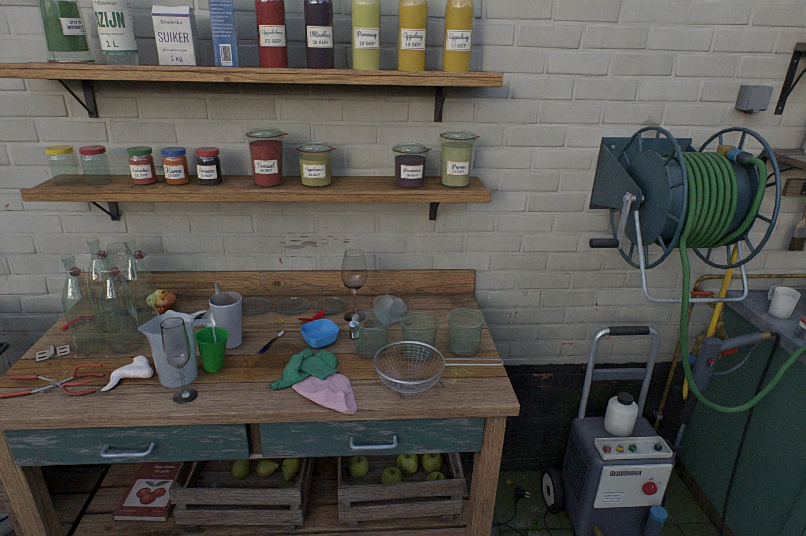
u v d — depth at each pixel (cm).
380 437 134.6
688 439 217.9
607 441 181.8
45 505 143.2
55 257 172.7
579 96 162.0
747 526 184.7
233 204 168.9
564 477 201.9
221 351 138.7
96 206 166.3
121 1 132.2
